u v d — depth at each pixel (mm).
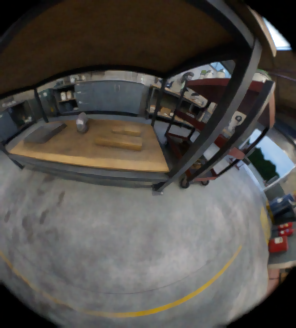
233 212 398
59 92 949
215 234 281
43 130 406
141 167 343
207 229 323
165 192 530
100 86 1079
